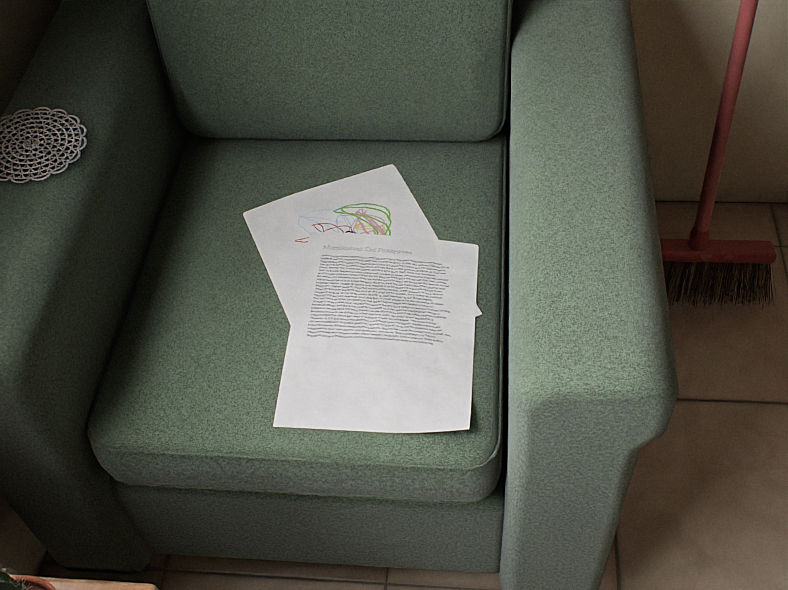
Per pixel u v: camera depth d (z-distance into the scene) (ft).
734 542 4.384
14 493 3.590
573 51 3.651
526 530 3.437
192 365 3.502
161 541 4.070
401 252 3.787
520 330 2.908
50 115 3.624
